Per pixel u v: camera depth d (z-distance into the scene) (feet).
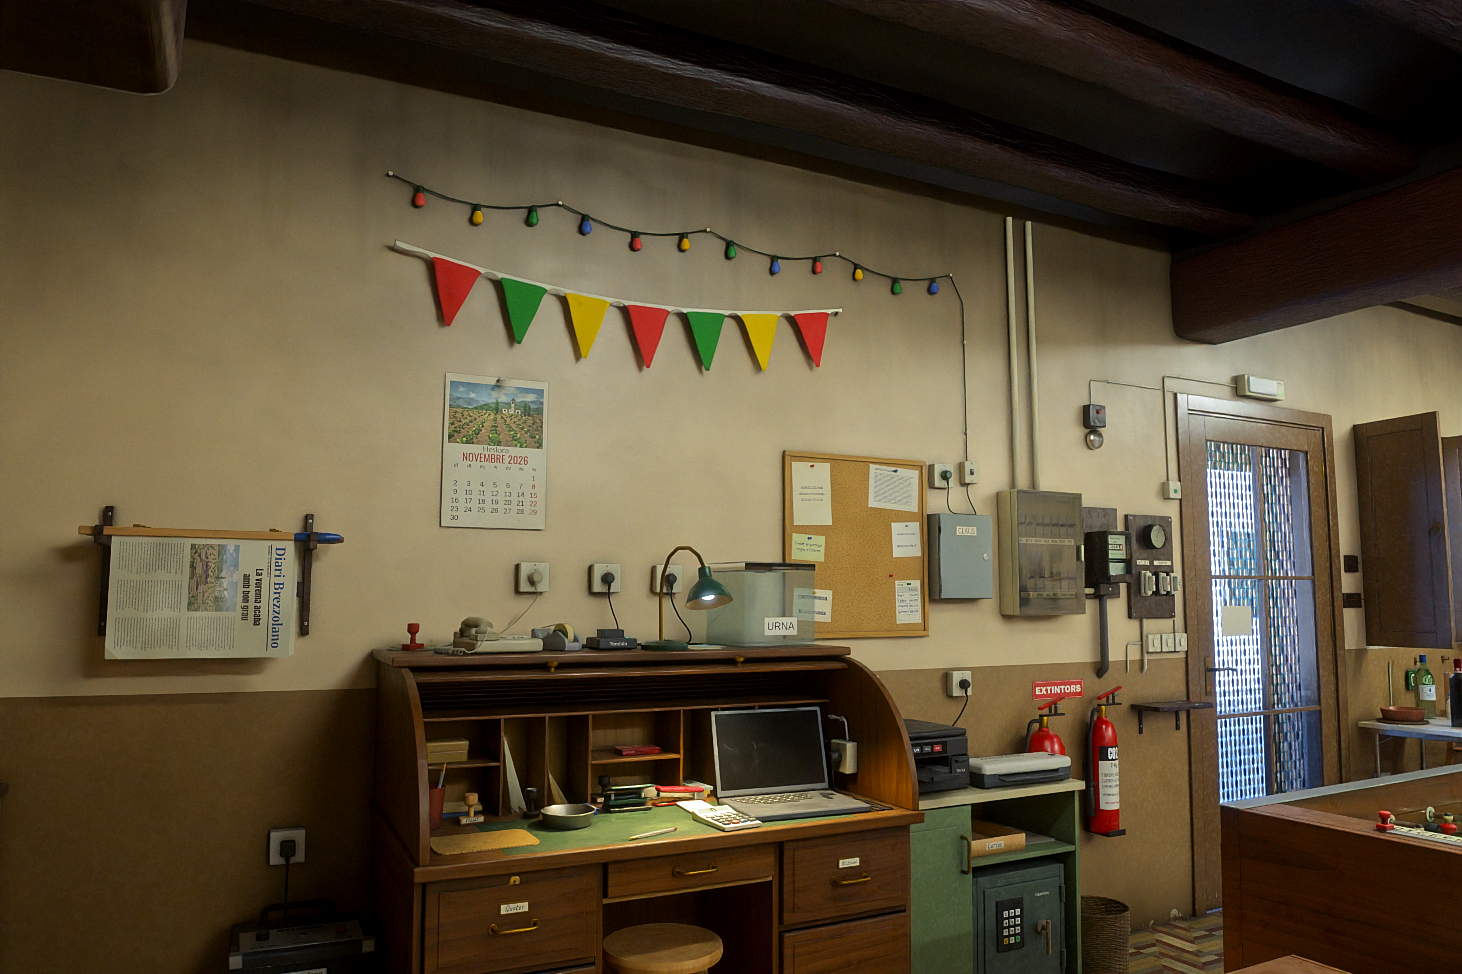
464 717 7.994
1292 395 15.085
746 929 8.147
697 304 10.581
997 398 12.349
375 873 8.230
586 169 10.152
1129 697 12.898
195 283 8.410
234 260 8.568
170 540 7.646
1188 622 13.473
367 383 8.983
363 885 8.557
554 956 6.922
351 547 8.789
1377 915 5.054
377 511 8.918
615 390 10.067
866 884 8.110
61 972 7.492
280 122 8.843
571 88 10.096
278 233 8.753
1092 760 12.228
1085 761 12.448
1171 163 12.097
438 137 9.488
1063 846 10.241
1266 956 5.600
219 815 8.109
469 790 8.539
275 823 8.294
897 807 8.451
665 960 7.519
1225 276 13.262
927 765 9.960
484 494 9.344
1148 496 13.409
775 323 10.840
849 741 9.139
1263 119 9.907
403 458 9.065
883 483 11.384
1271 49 9.574
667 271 10.458
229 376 8.466
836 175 11.566
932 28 8.370
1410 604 14.769
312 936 7.536
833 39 9.620
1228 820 5.885
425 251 9.200
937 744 9.796
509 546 9.430
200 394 8.350
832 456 11.088
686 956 7.607
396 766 7.525
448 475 9.212
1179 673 13.367
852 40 9.661
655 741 9.318
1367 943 5.089
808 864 7.886
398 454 9.048
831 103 9.928
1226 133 11.578
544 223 9.893
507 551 9.417
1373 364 16.184
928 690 11.456
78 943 7.564
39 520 7.732
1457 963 4.686
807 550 10.846
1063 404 12.851
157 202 8.329
